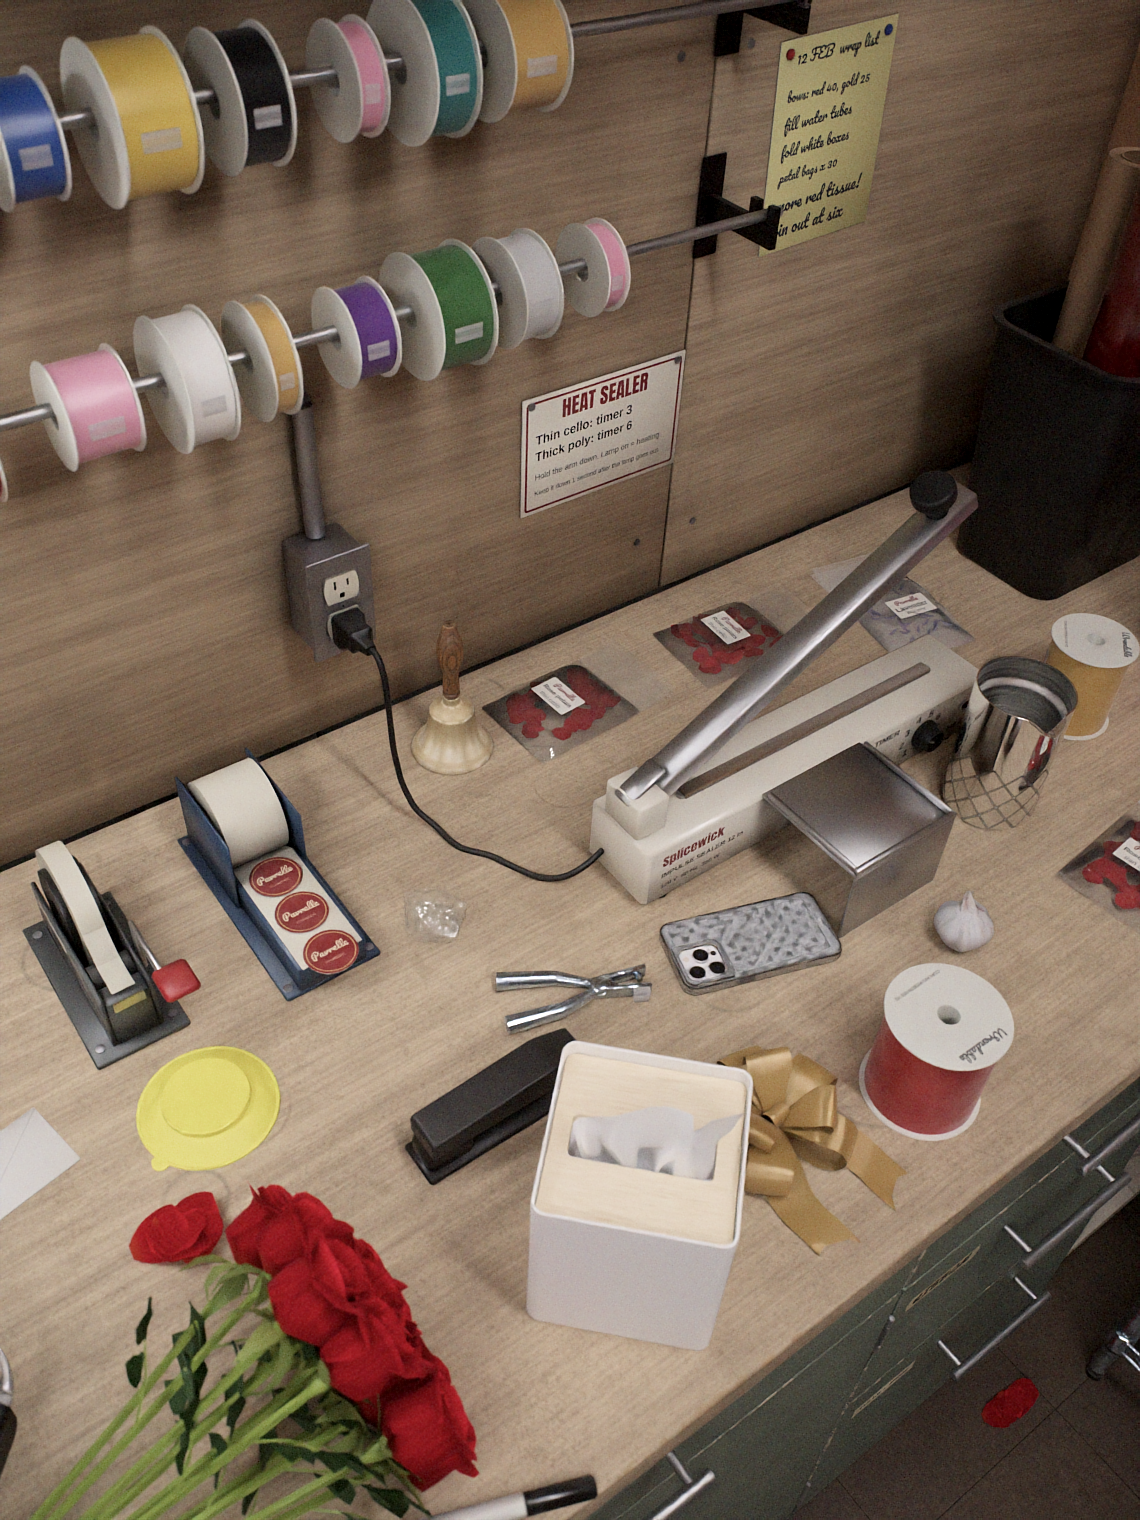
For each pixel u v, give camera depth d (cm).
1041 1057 109.9
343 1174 100.0
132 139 78.3
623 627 149.2
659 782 114.2
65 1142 100.8
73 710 115.0
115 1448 76.4
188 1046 107.5
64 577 106.8
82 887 104.7
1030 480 148.0
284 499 115.3
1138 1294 190.4
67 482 102.1
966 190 145.5
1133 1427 176.9
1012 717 118.9
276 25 91.2
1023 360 141.7
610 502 140.8
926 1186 101.0
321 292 98.9
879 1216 99.1
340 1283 73.6
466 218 109.5
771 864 124.3
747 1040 110.0
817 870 124.0
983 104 138.9
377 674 135.0
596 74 108.8
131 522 107.5
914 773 133.9
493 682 141.5
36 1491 83.3
